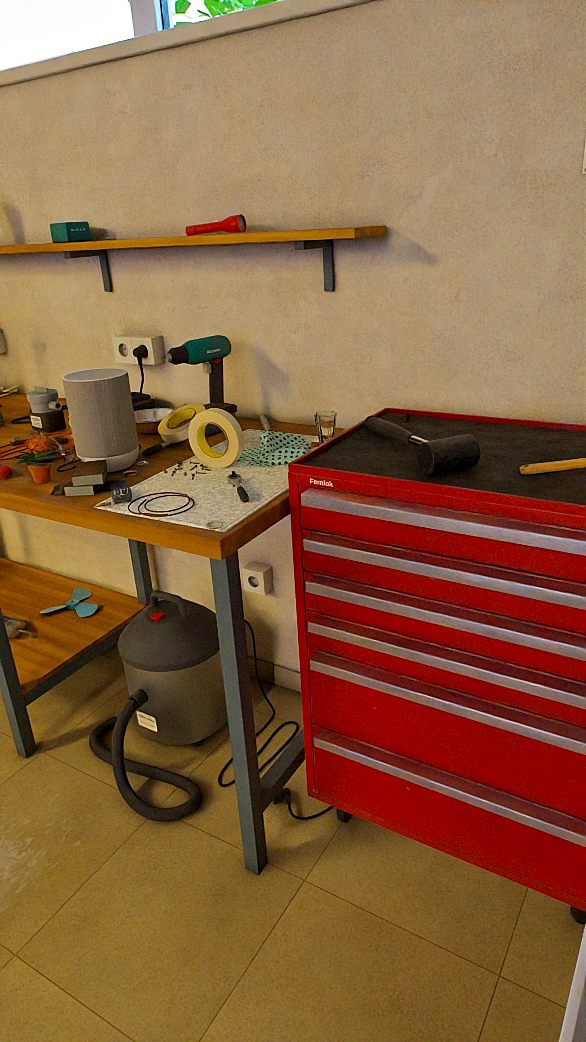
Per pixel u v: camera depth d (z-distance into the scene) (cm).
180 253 185.0
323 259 163.1
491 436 144.8
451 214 145.7
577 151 129.9
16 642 218.6
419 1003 132.5
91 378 146.6
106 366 214.9
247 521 125.4
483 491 113.8
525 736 126.8
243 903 154.1
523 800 132.5
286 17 146.6
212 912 152.5
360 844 167.0
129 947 146.1
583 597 107.6
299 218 163.7
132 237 191.4
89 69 178.7
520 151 134.8
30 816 180.7
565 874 133.8
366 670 139.4
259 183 165.8
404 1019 130.0
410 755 143.4
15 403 226.2
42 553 270.7
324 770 159.1
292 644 217.4
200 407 172.0
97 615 231.4
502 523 111.8
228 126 164.5
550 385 148.0
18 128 198.2
